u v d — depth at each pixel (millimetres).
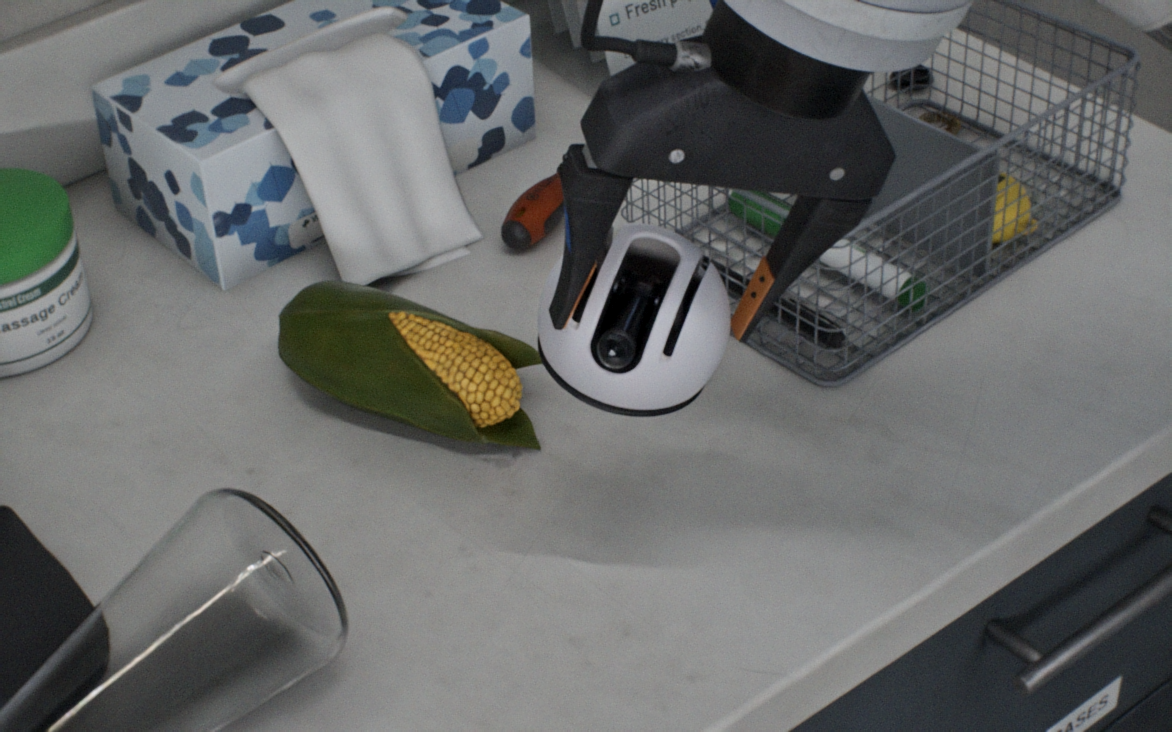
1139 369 1018
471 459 986
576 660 875
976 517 936
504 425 989
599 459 982
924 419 995
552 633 889
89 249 1151
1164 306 1060
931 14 661
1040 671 967
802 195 761
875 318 1057
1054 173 1168
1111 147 1188
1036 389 1009
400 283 1108
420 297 1097
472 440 969
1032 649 980
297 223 1124
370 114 1104
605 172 740
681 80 713
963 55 1283
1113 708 1151
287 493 972
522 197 1126
